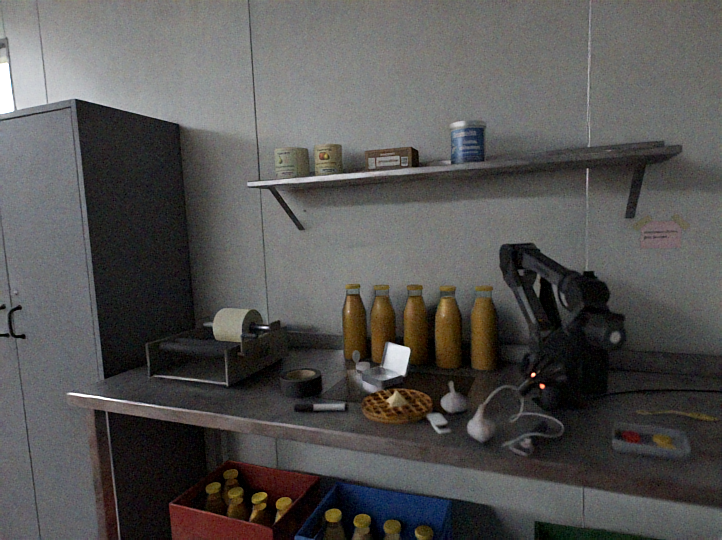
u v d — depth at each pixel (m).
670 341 1.350
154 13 1.899
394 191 1.608
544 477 0.888
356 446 1.034
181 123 1.913
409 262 1.617
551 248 1.441
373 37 1.572
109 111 1.615
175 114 1.919
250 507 1.770
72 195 1.555
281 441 1.911
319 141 1.691
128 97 2.002
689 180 1.288
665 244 1.325
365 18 1.575
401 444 0.993
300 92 1.697
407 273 1.625
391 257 1.640
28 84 2.223
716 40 1.230
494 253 1.507
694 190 1.286
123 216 1.669
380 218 1.638
